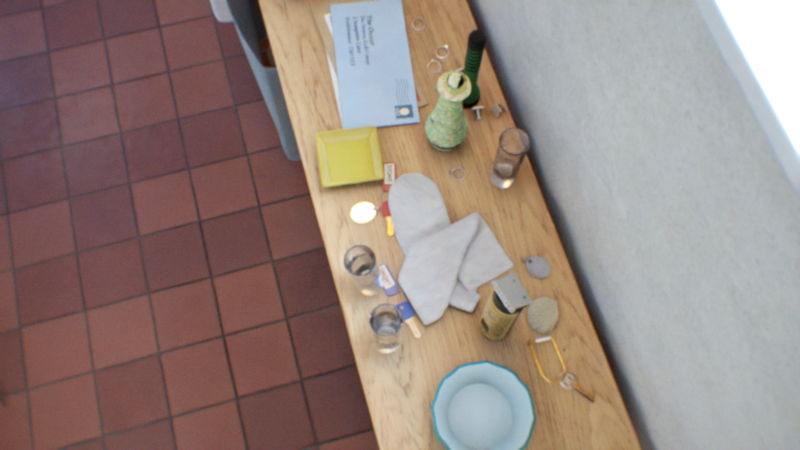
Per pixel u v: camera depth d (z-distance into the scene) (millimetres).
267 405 1704
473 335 959
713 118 609
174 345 1750
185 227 1859
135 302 1786
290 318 1783
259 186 1904
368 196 1027
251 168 1925
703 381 750
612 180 839
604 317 980
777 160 543
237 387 1718
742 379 673
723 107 591
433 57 1111
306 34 1122
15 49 2039
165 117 1971
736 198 607
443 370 941
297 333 1767
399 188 1027
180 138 1949
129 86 2003
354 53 1105
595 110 835
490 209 1023
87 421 1684
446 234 995
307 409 1703
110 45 2050
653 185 744
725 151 605
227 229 1859
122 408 1695
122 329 1762
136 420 1686
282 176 1915
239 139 1952
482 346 954
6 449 1658
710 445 772
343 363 1743
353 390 1720
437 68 1104
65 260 1821
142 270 1816
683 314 754
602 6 751
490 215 1020
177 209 1876
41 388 1708
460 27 1132
